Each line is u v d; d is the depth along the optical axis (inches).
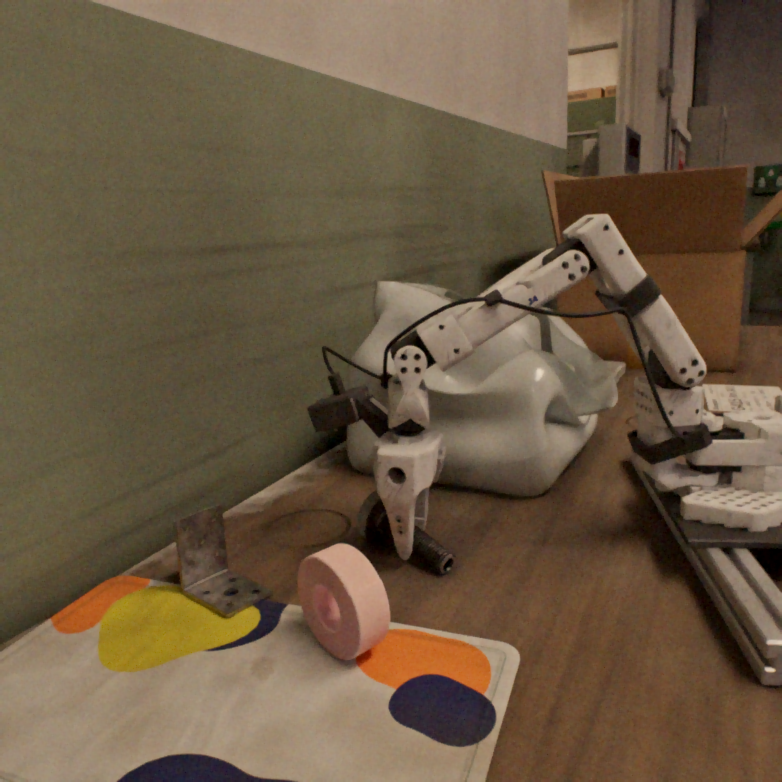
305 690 15.60
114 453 21.62
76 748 14.20
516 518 24.04
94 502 21.06
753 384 40.19
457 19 43.85
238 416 26.97
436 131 42.11
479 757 13.38
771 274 272.52
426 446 19.69
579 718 14.34
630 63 136.54
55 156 19.08
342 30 31.81
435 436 20.62
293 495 27.25
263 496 27.28
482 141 49.49
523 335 27.89
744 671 15.51
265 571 21.28
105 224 20.73
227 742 14.14
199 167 24.12
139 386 22.35
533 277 18.39
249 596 19.50
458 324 18.66
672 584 19.27
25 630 19.25
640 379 20.96
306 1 29.13
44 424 19.34
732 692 14.86
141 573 21.59
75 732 14.67
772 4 250.90
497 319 18.61
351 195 33.55
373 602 15.76
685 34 182.84
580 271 18.48
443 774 13.01
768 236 269.76
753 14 254.34
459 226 46.61
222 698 15.48
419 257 41.15
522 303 18.52
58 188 19.23
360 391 21.64
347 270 33.70
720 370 43.60
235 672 16.38
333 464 30.56
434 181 42.36
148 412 22.77
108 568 21.72
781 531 19.04
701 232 41.43
